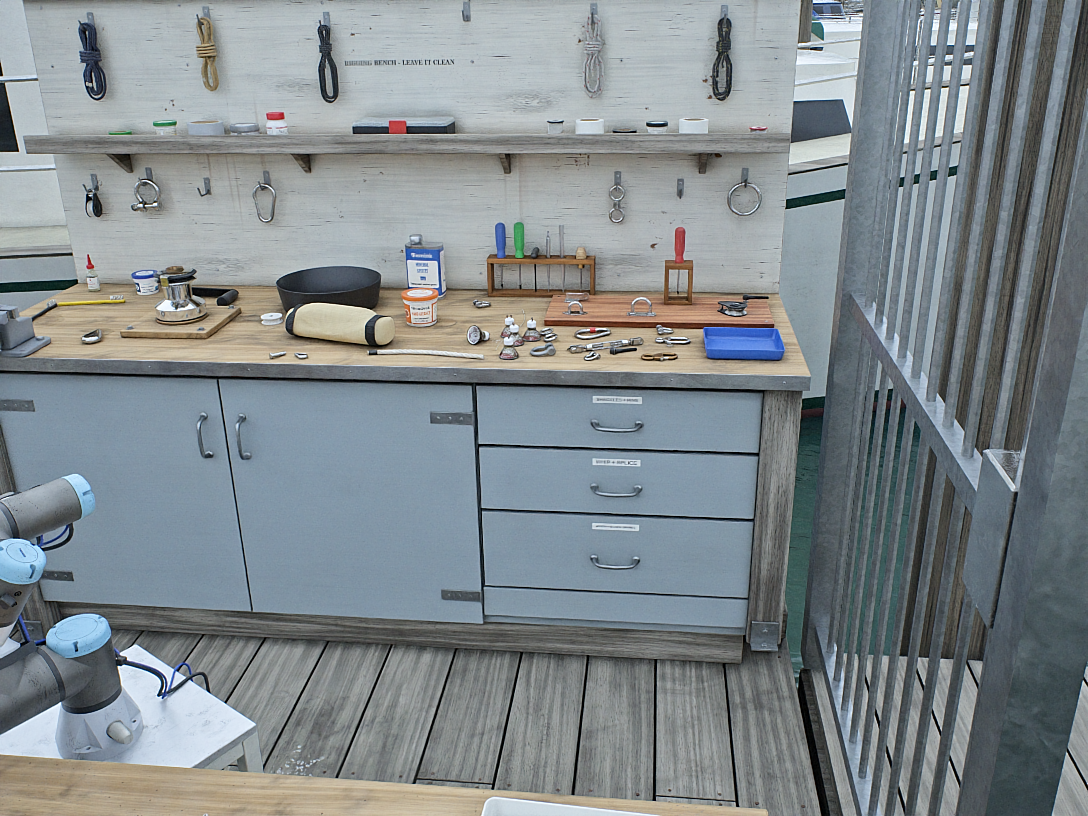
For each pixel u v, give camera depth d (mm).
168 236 3059
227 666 2760
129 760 1537
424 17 2732
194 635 2900
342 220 2977
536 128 2810
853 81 4843
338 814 1233
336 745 2461
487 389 2440
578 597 2639
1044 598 1134
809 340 4906
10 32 4387
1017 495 1181
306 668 2746
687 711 2555
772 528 2479
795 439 2382
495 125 2820
